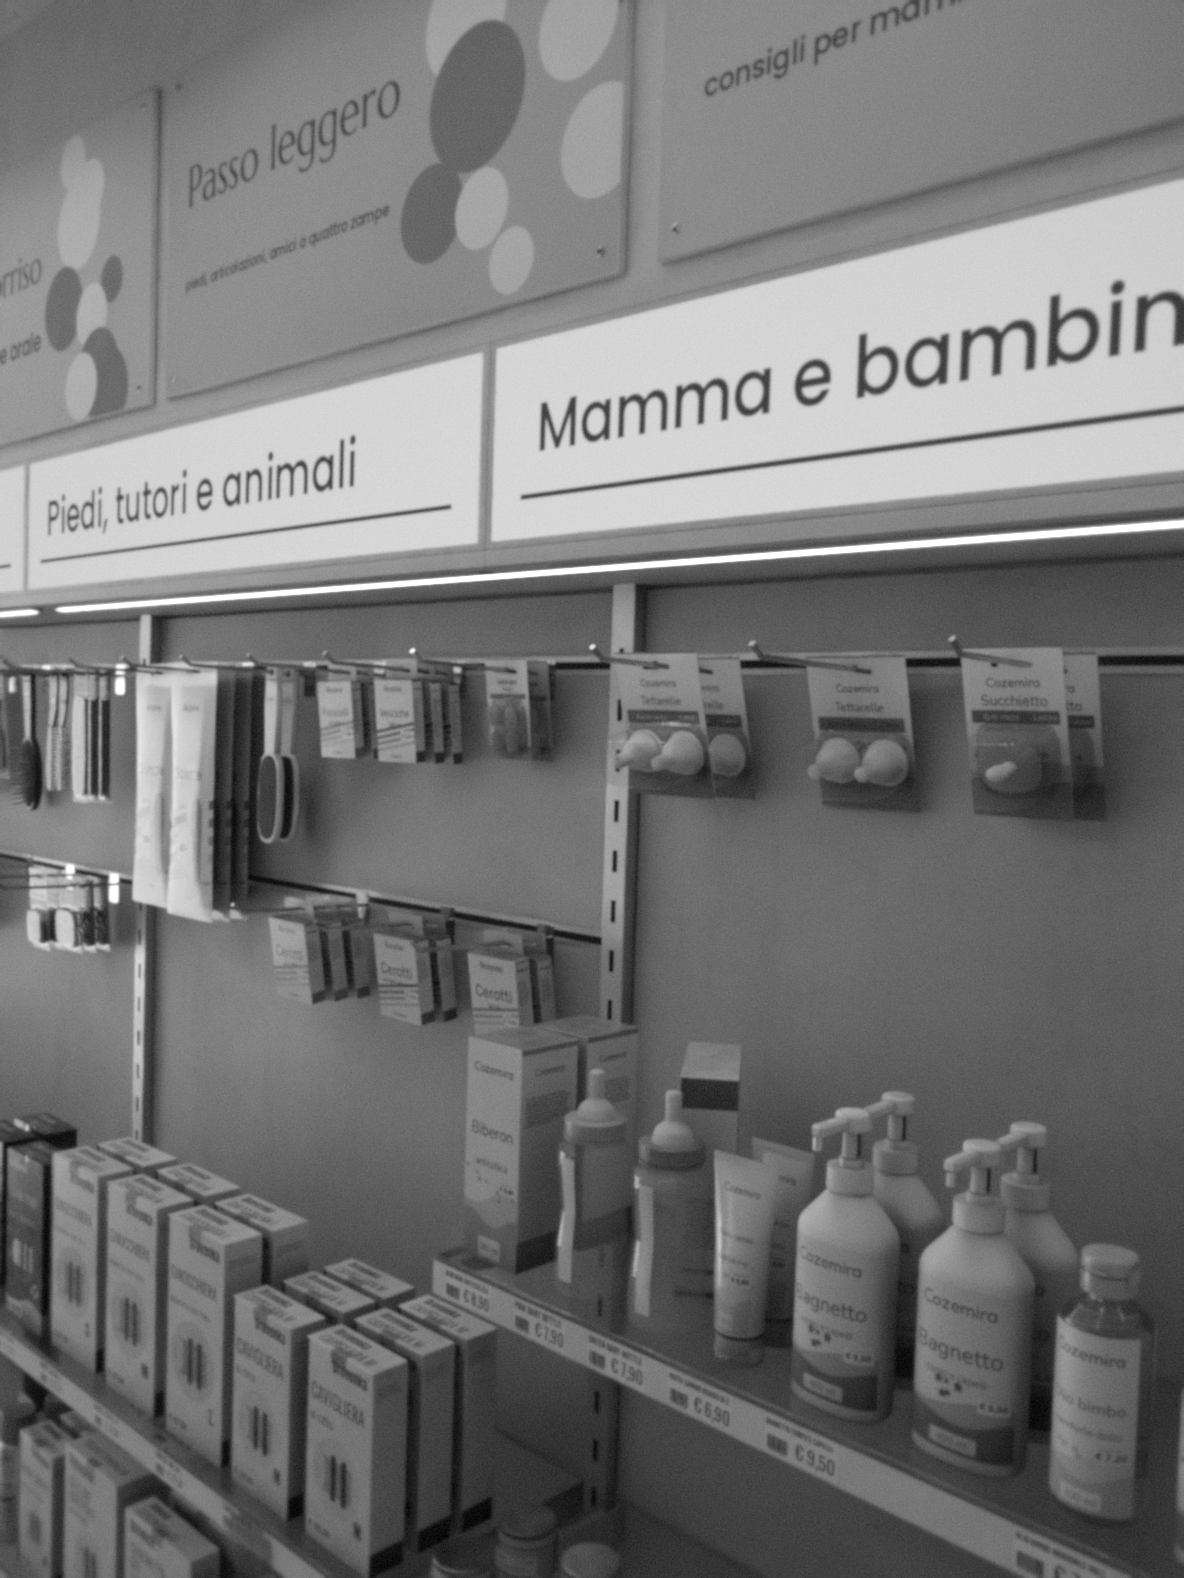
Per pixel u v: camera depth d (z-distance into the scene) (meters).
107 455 1.731
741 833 1.279
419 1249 1.616
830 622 1.208
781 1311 1.037
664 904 1.346
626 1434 1.390
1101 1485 0.810
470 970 1.431
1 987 2.414
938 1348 0.884
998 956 1.101
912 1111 0.991
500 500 1.226
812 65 1.218
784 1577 1.255
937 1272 0.884
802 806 1.231
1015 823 1.090
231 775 1.782
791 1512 1.249
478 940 1.537
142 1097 2.038
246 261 1.852
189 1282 1.453
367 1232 1.686
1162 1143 1.013
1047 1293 0.904
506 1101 1.166
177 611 1.919
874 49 1.174
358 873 1.689
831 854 1.210
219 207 1.897
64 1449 1.704
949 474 0.919
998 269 0.893
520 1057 1.153
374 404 1.351
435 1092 1.592
